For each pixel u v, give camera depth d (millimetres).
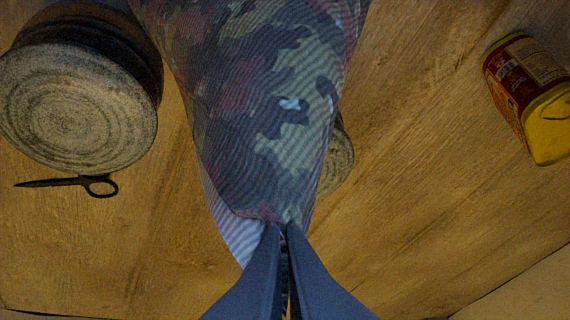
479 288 821
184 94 183
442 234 584
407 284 724
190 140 364
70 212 422
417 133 399
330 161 275
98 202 415
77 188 393
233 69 134
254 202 106
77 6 215
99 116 216
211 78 145
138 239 481
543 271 749
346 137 267
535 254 725
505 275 787
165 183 406
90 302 609
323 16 139
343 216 502
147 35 233
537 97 274
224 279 597
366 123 378
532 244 681
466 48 324
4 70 190
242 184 111
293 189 103
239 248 99
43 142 225
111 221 445
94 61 195
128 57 218
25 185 374
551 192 541
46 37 199
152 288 592
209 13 163
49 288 558
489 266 726
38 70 190
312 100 118
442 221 552
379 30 301
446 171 458
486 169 468
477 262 698
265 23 136
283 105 116
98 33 209
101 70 199
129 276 553
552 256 741
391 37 307
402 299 787
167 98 324
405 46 315
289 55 126
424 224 551
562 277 710
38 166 361
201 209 449
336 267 617
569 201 575
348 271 635
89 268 523
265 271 70
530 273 775
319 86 123
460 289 802
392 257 619
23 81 193
